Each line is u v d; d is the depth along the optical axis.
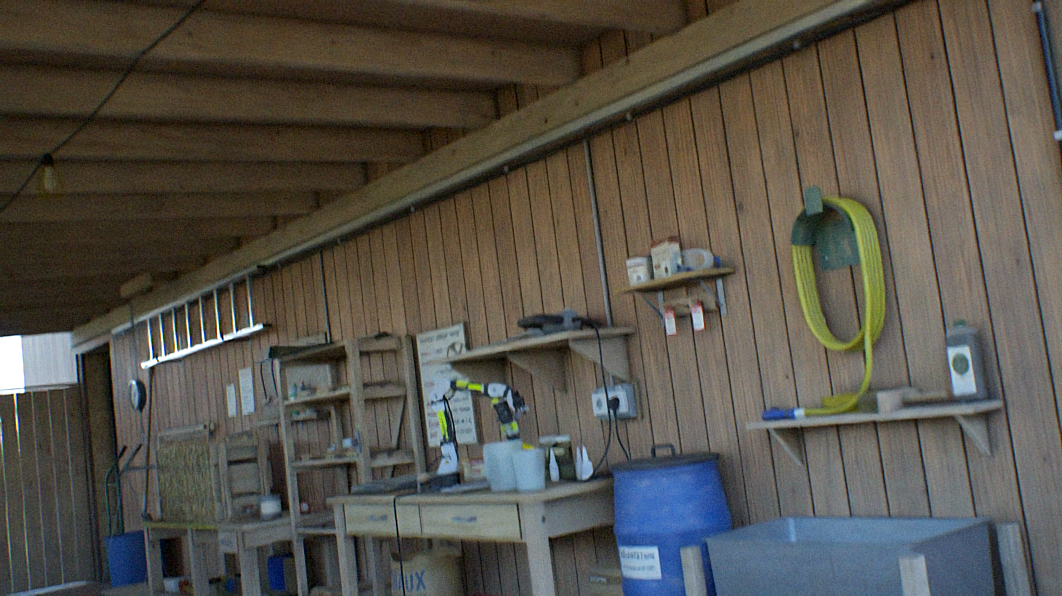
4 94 3.482
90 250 6.499
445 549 4.908
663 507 3.447
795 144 3.464
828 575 2.835
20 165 4.617
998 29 2.909
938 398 2.983
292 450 5.781
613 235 4.171
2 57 3.439
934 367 3.100
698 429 3.852
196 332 7.768
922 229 3.114
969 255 3.001
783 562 2.951
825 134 3.369
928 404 3.120
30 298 7.932
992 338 2.959
